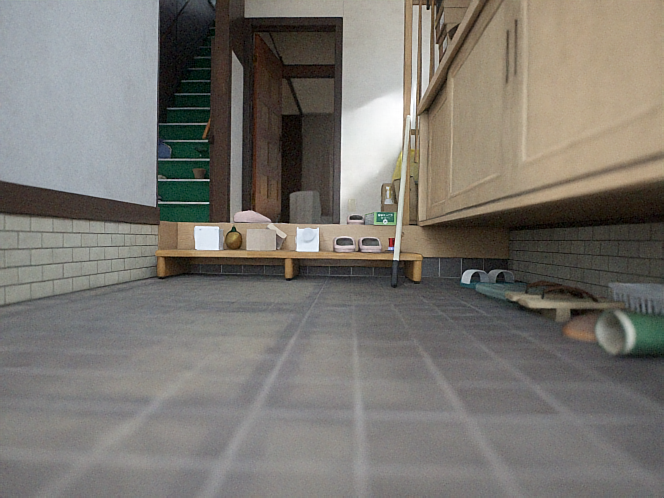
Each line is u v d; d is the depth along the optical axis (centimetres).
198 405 50.2
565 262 170.3
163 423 45.0
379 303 134.6
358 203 406.6
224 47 355.8
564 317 106.9
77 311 112.0
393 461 38.0
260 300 137.3
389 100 402.6
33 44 126.9
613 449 40.5
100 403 50.0
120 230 179.1
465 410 49.8
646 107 56.1
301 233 208.2
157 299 135.7
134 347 76.0
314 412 48.8
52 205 135.5
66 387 55.0
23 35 122.7
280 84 487.6
